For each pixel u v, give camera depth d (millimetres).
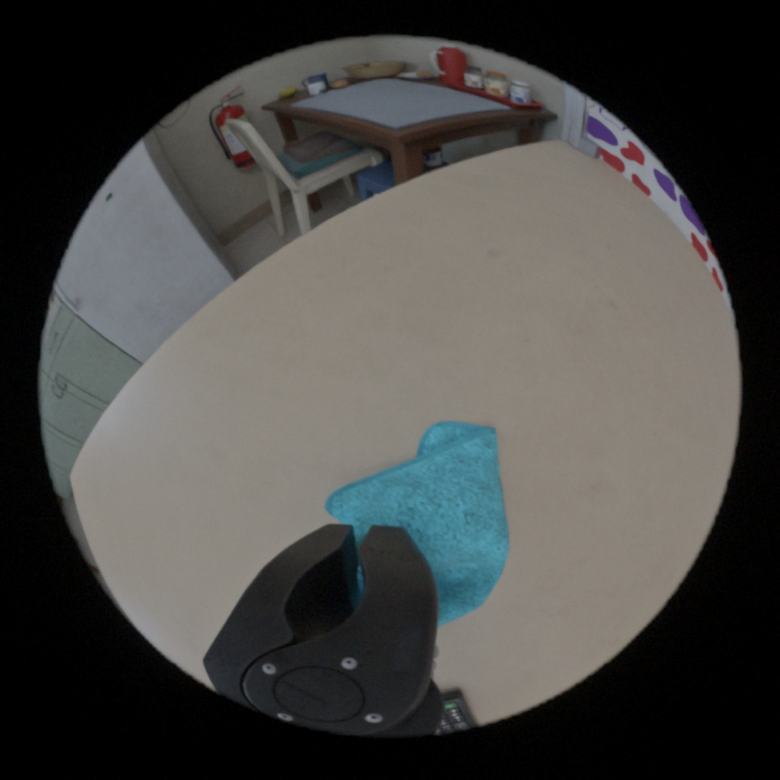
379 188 873
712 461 167
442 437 215
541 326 241
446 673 152
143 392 265
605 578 162
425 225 293
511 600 171
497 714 113
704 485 162
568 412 214
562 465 201
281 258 298
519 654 150
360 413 232
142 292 793
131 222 565
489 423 219
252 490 219
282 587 86
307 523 207
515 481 203
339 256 289
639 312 236
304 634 86
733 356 193
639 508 177
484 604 173
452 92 594
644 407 205
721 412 180
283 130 950
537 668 139
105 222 464
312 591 99
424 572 96
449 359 239
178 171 915
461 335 245
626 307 239
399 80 702
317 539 122
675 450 186
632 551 165
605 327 234
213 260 934
